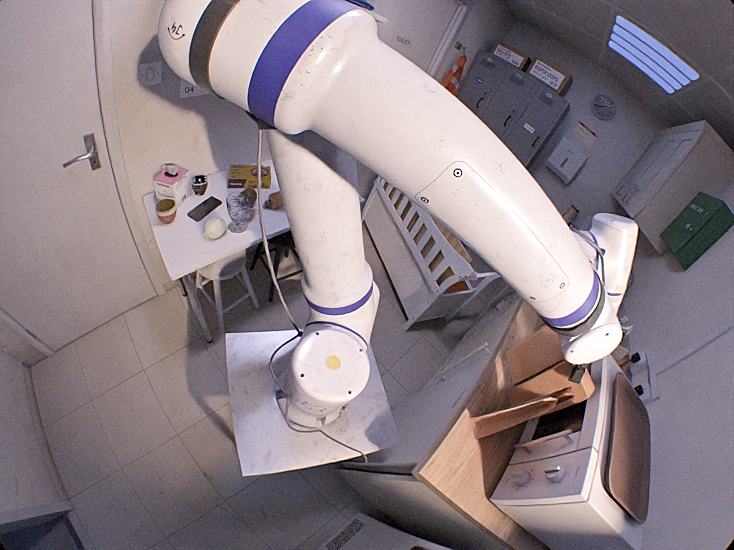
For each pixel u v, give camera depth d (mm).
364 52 142
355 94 153
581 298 234
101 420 759
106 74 409
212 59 129
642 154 1277
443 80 1636
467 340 1568
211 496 806
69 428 627
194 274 1467
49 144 387
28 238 464
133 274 1071
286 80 139
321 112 168
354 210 431
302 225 415
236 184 1052
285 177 360
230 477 908
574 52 1315
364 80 148
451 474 473
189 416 1013
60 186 504
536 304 262
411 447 682
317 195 373
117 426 791
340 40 127
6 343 475
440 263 1455
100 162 603
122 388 918
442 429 638
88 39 288
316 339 514
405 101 156
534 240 203
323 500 984
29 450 370
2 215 331
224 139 1003
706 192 587
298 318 1603
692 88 470
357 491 1050
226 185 1061
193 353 1222
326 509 955
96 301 933
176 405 1016
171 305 1323
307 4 113
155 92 605
